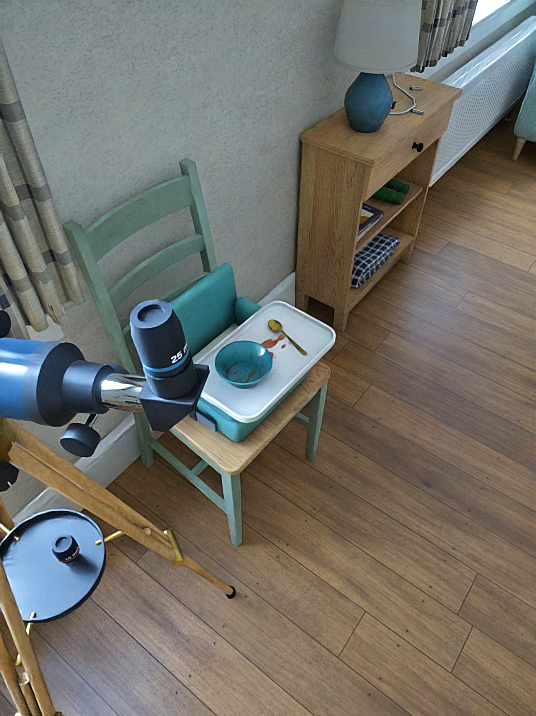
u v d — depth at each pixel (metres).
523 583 1.570
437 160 2.623
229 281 1.405
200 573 1.321
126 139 1.212
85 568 0.988
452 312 2.327
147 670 1.413
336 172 1.760
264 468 1.814
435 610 1.518
